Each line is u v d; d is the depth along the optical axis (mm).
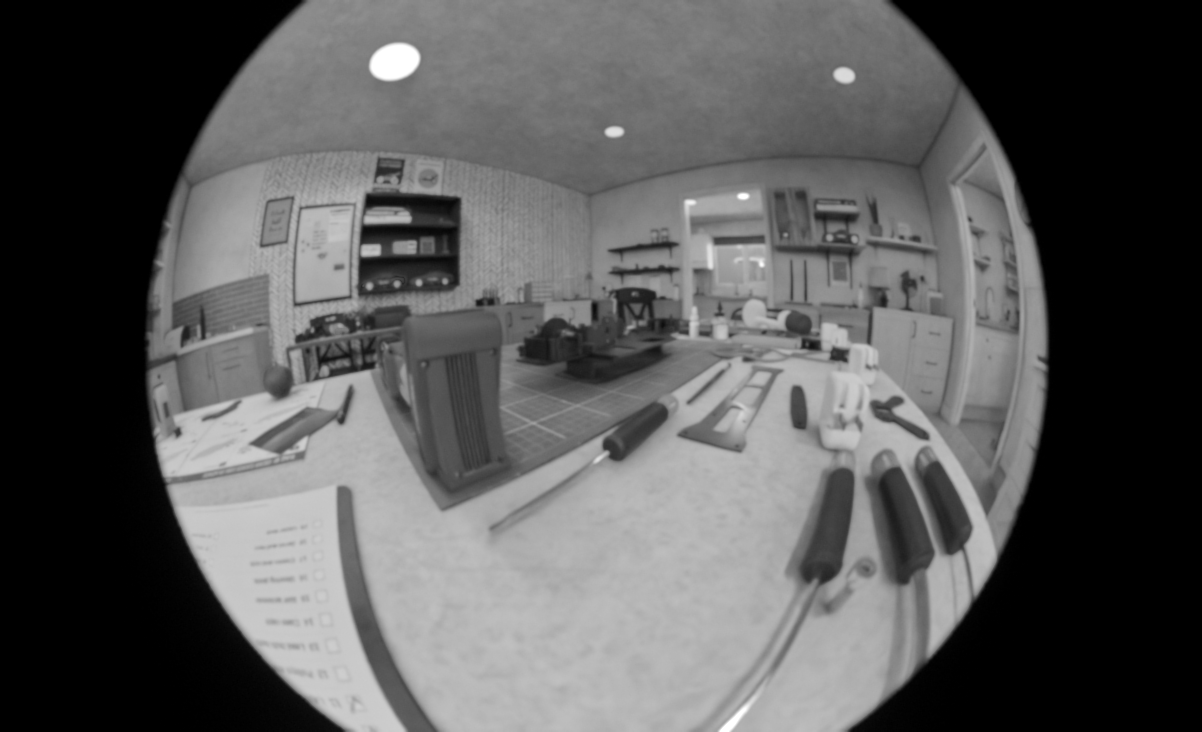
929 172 760
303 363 1377
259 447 97
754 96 1278
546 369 389
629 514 117
